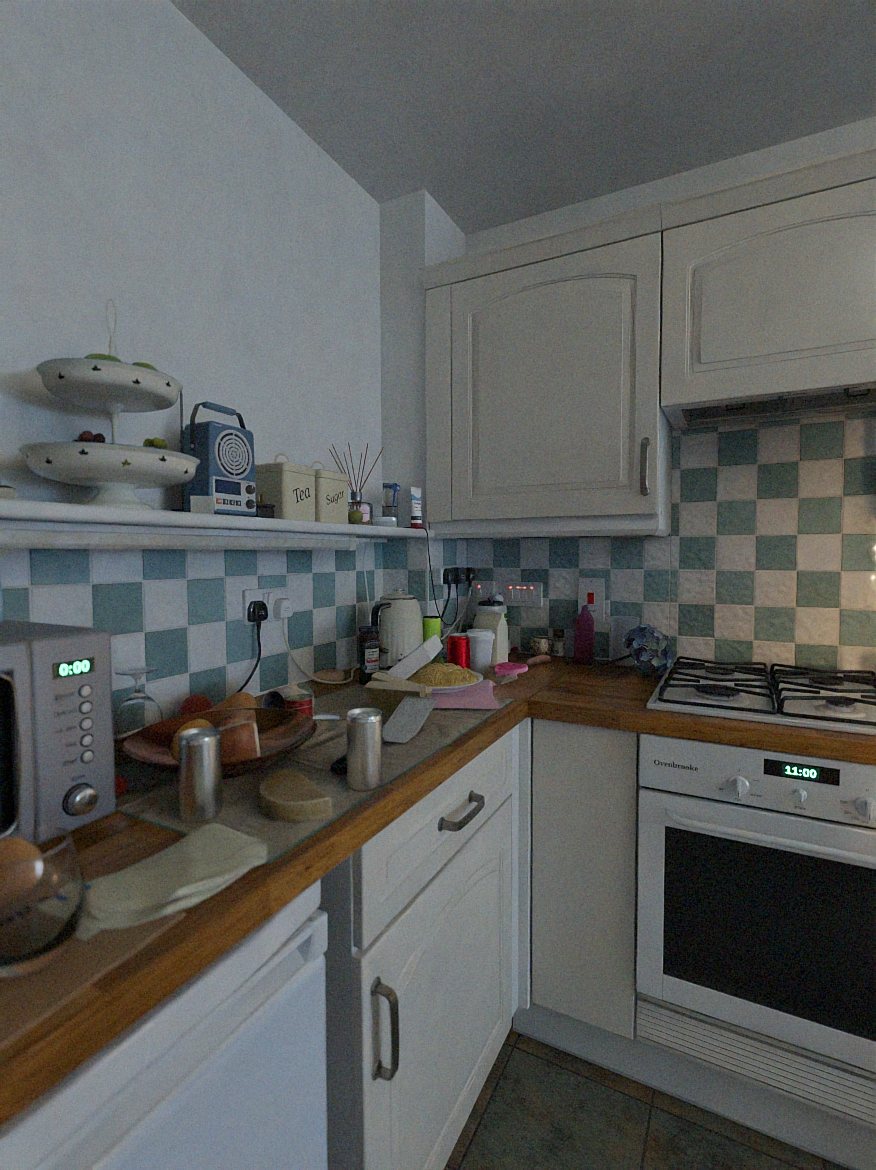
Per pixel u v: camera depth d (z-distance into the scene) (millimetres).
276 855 660
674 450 1742
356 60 1315
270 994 652
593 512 1556
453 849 1053
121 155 1089
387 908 855
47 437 981
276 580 1464
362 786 831
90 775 710
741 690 1249
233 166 1327
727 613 1692
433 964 990
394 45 1277
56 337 991
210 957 541
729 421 1662
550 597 1944
